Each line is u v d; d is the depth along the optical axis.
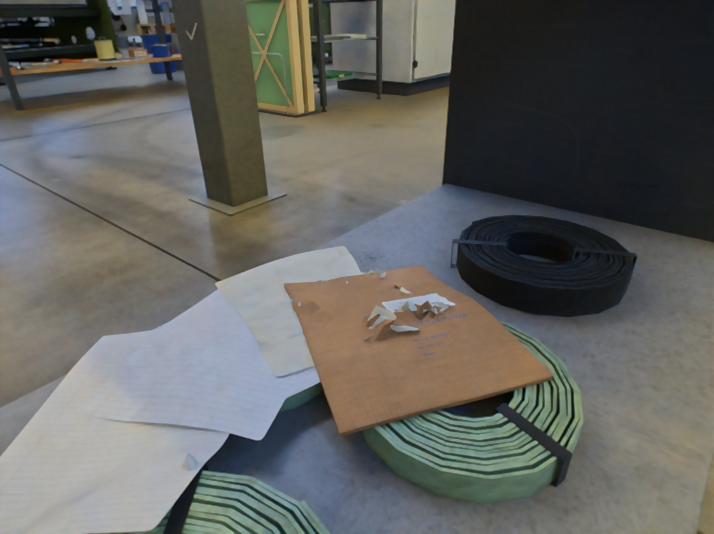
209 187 1.427
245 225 1.274
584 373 0.487
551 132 0.848
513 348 0.471
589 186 0.841
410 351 0.468
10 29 5.446
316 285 0.638
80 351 0.806
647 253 0.721
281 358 0.475
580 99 0.797
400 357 0.461
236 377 0.450
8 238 1.230
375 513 0.356
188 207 1.403
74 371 0.506
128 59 3.575
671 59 0.697
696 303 0.597
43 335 0.849
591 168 0.828
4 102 3.270
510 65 0.850
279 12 2.414
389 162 1.778
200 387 0.442
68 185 1.611
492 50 0.861
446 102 2.909
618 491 0.368
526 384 0.427
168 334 0.543
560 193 0.880
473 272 0.628
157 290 0.981
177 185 1.587
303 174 1.667
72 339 0.837
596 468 0.387
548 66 0.810
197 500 0.327
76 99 3.324
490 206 0.906
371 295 0.602
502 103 0.886
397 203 1.397
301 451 0.408
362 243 0.772
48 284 1.012
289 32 2.422
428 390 0.421
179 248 1.156
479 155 0.958
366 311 0.545
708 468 0.385
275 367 0.463
